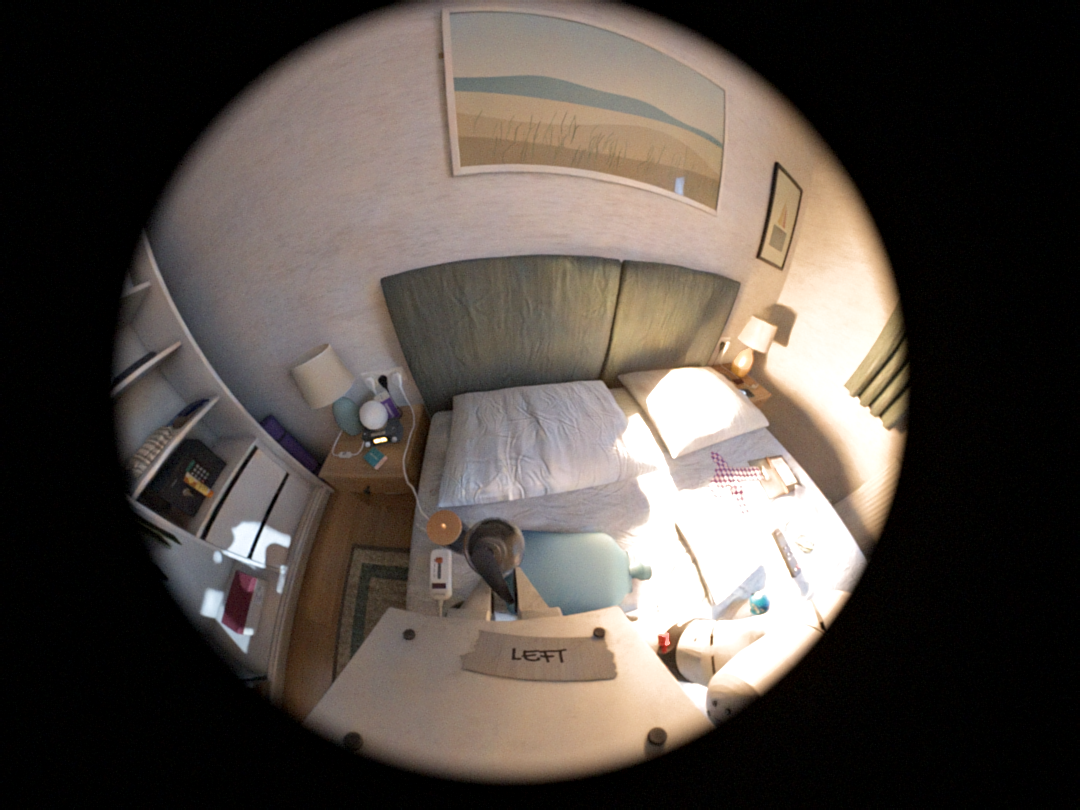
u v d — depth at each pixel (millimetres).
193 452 308
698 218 511
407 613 65
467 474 491
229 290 400
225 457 494
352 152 304
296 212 357
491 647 51
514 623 66
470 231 534
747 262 614
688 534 357
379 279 574
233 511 391
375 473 622
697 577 277
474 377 790
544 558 359
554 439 530
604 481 488
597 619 63
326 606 492
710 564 280
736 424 515
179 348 260
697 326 757
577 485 483
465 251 571
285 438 818
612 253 615
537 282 595
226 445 553
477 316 640
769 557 227
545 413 598
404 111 264
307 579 566
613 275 602
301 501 806
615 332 746
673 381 696
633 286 630
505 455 508
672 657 120
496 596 330
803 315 595
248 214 283
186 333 254
